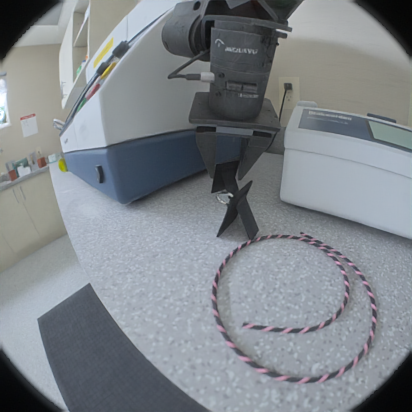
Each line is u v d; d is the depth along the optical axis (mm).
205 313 96
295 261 128
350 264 109
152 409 366
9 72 703
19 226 1089
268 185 284
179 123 243
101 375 472
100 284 114
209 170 239
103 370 502
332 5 177
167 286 117
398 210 105
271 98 473
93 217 217
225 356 69
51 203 1401
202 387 53
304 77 372
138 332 82
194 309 99
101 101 141
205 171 376
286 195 195
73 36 576
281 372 55
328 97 358
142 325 86
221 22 82
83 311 819
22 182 1062
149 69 170
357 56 232
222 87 133
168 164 250
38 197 1253
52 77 1210
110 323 782
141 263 139
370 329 57
